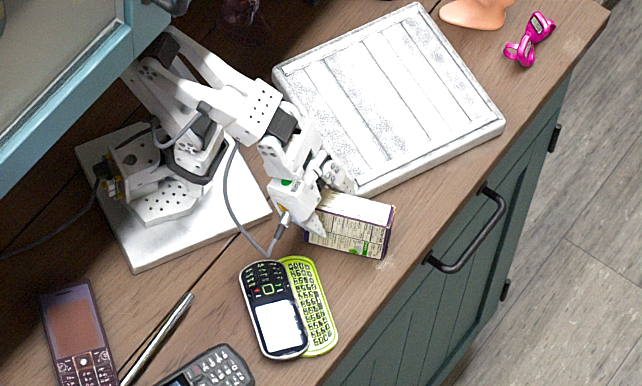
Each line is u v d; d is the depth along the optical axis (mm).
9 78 1494
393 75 1955
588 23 2022
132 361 1791
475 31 2016
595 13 2030
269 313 1804
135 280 1841
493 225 2014
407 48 1973
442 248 2049
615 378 2696
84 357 1777
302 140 1732
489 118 1920
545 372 2702
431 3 2037
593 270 2798
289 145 1730
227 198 1725
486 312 2600
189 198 1862
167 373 1784
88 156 1908
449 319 2404
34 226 1876
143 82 1708
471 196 1923
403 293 2000
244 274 1828
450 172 1913
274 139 1702
